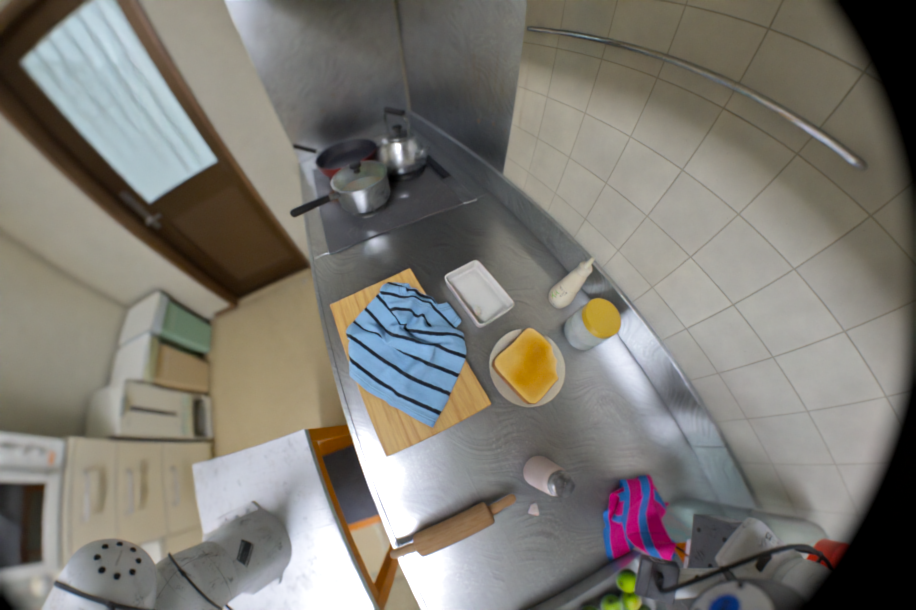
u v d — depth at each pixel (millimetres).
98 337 825
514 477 317
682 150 194
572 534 238
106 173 631
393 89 923
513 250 585
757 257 141
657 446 279
